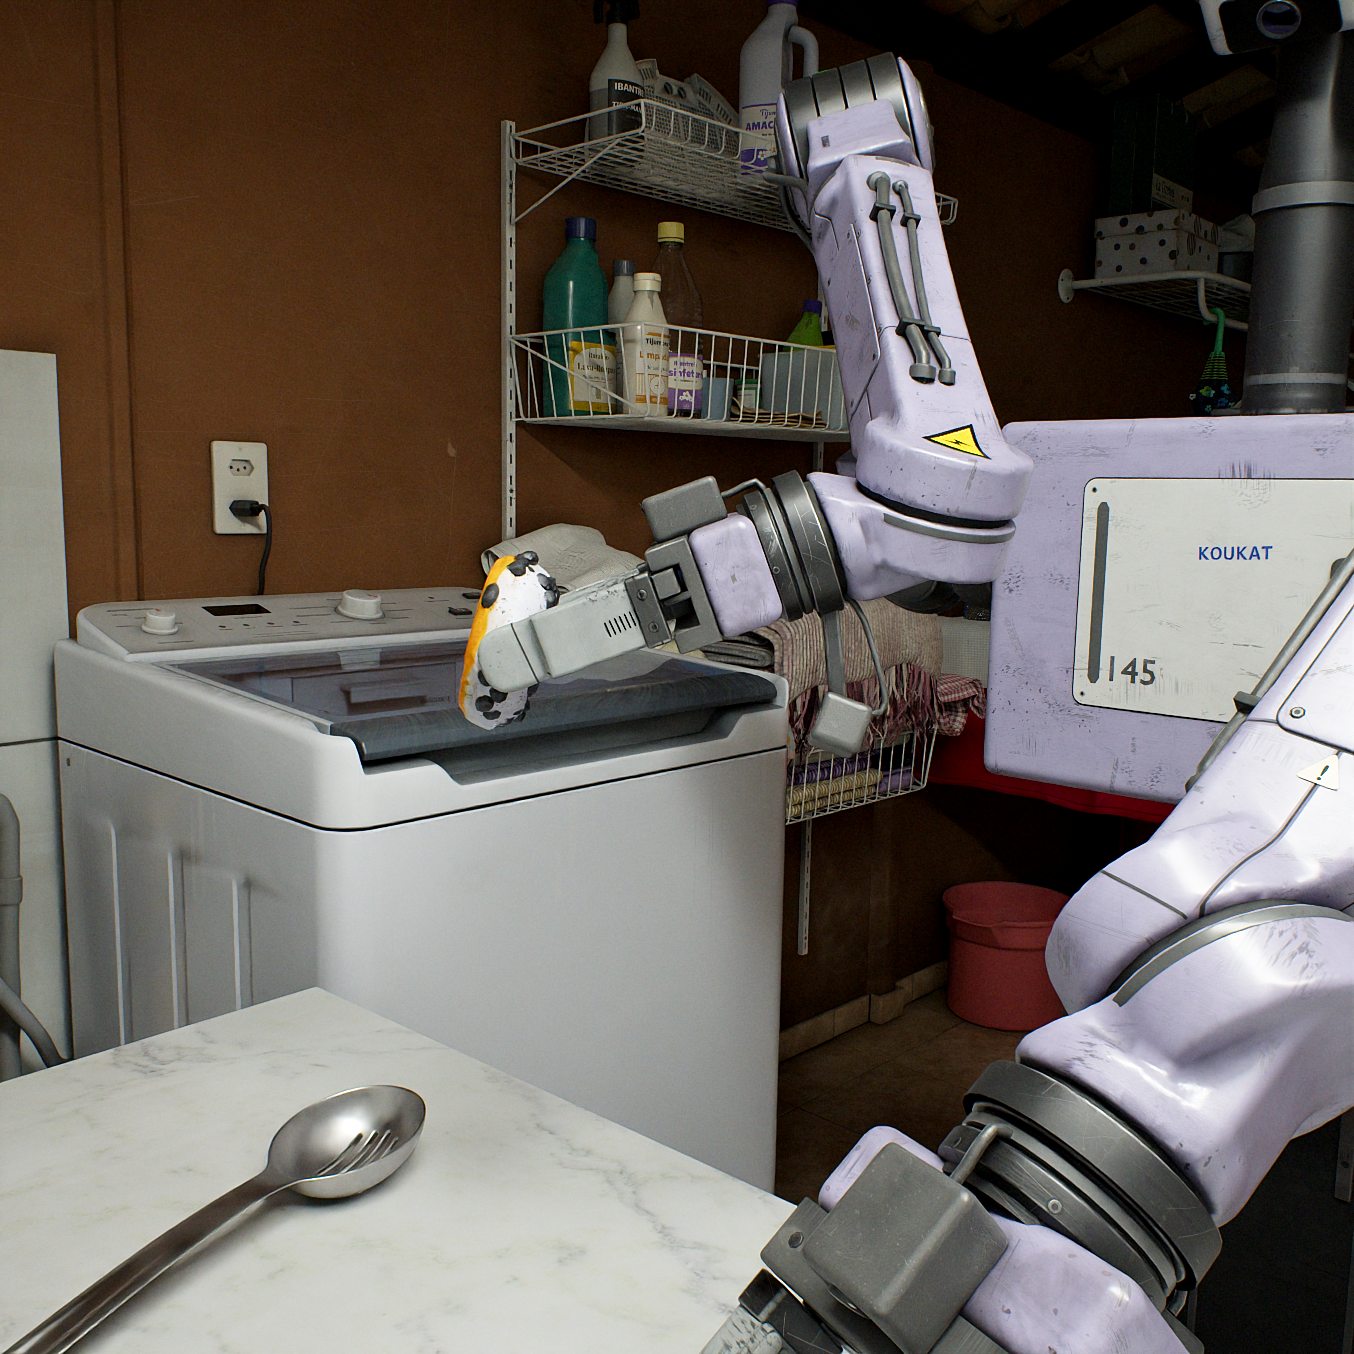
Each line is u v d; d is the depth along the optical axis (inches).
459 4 73.79
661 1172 30.08
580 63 80.47
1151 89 131.63
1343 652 14.95
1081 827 140.89
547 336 77.60
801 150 31.44
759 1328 13.56
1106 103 134.93
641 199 85.31
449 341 75.75
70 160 59.82
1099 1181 12.32
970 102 111.12
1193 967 12.92
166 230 63.31
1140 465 32.54
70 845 59.71
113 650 55.80
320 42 68.00
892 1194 12.28
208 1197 28.67
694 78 86.20
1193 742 32.29
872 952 113.86
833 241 28.64
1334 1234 38.33
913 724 91.25
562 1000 52.07
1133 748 33.33
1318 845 13.67
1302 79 31.05
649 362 73.59
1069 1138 12.37
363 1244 27.00
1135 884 13.77
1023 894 121.50
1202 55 127.93
